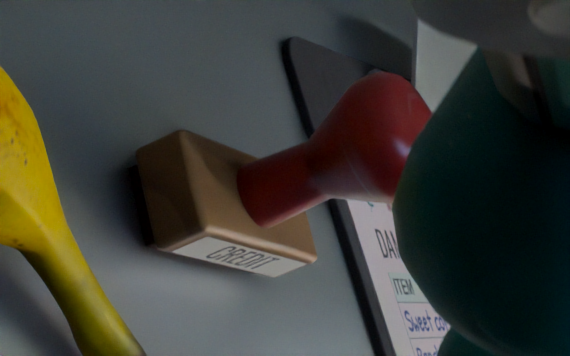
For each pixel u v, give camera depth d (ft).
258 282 1.324
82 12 1.226
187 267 1.219
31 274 1.020
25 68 1.115
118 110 1.217
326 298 1.442
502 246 0.286
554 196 0.284
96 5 1.253
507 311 0.291
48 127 1.112
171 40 1.355
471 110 0.301
